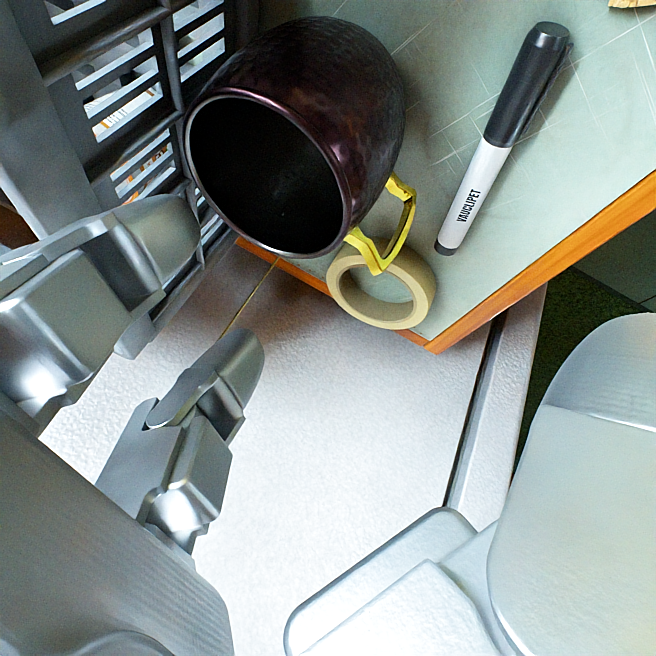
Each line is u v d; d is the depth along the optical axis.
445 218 0.263
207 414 0.137
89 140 0.148
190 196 0.230
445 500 0.400
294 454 0.363
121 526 0.061
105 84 0.142
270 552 0.324
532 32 0.157
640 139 0.180
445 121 0.212
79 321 0.074
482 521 0.380
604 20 0.154
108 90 0.287
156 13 0.140
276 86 0.135
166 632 0.057
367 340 0.438
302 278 0.399
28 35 0.110
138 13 0.138
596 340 0.057
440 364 0.449
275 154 0.231
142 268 0.102
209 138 0.189
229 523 0.325
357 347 0.430
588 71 0.169
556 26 0.157
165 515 0.102
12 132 0.113
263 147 0.225
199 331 0.390
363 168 0.154
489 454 0.414
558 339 1.559
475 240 0.267
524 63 0.163
